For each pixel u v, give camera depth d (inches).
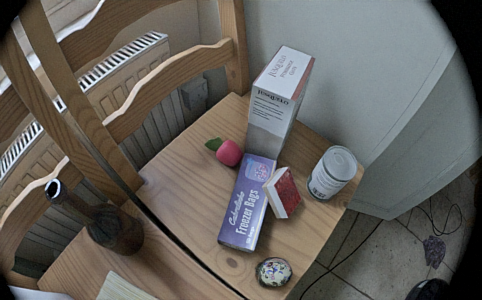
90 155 13.45
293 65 14.43
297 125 22.49
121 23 10.81
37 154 12.61
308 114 22.29
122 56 15.74
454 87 9.89
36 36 6.80
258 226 15.70
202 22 22.49
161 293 14.65
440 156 15.99
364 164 20.92
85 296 13.72
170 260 16.04
